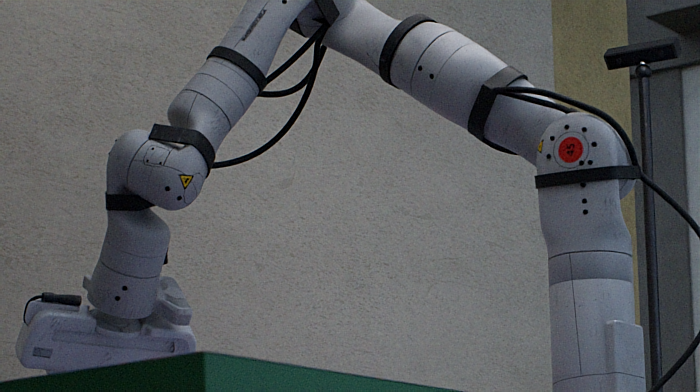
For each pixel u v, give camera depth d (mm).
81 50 2647
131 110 2715
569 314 2071
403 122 3252
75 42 2639
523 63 3586
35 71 2572
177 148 2133
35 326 2172
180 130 2135
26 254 2526
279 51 3000
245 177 2902
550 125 2110
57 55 2608
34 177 2551
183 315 2209
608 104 3832
